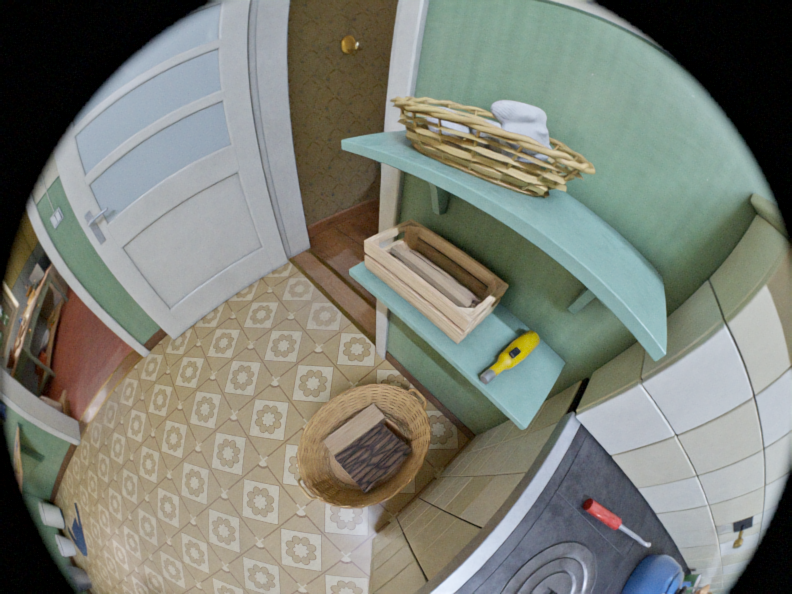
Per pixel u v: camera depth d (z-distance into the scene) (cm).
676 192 13.2
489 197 21.4
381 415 104.7
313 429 91.3
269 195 115.0
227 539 80.5
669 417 21.4
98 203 33.0
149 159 43.6
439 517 54.2
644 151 13.4
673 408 20.4
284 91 65.5
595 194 24.4
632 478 32.0
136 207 54.3
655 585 13.8
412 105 19.1
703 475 16.0
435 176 23.7
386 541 67.5
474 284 51.6
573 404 43.4
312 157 123.2
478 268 47.9
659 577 14.6
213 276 122.7
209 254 110.6
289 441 109.3
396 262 45.2
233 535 82.3
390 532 74.8
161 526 71.7
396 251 50.7
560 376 52.8
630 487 32.4
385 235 49.4
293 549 85.2
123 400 99.0
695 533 16.3
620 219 23.7
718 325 11.4
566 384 52.6
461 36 14.8
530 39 9.8
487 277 47.6
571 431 37.6
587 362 44.3
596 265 18.7
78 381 90.5
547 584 24.6
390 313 98.6
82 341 107.7
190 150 58.1
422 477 108.2
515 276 46.9
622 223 23.8
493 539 28.9
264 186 104.5
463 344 48.4
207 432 104.1
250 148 80.3
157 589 45.8
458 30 13.8
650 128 9.9
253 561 77.9
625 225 23.6
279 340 133.3
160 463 89.4
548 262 39.0
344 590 78.3
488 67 18.6
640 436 27.4
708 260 13.8
